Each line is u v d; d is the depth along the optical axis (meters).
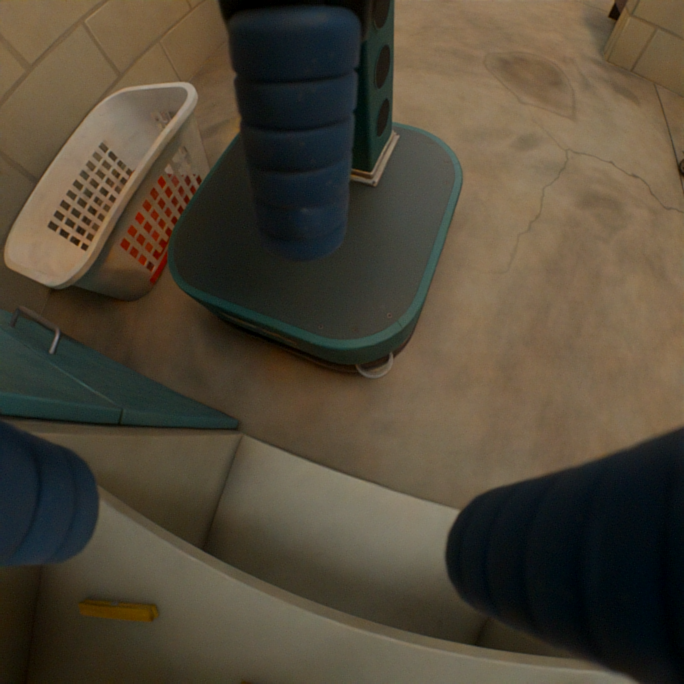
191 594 0.174
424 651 0.154
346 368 0.587
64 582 0.179
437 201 0.486
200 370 0.726
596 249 0.712
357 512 0.524
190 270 0.495
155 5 0.725
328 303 0.459
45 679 0.154
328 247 0.054
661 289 0.668
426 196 0.490
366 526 0.517
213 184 0.537
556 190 0.764
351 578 0.494
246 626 0.167
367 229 0.483
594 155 0.788
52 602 0.174
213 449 0.475
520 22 1.008
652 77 0.859
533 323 0.683
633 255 0.699
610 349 0.649
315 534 0.520
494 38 0.972
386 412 0.667
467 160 0.808
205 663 0.160
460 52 0.950
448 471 0.626
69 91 0.639
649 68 0.834
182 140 0.660
